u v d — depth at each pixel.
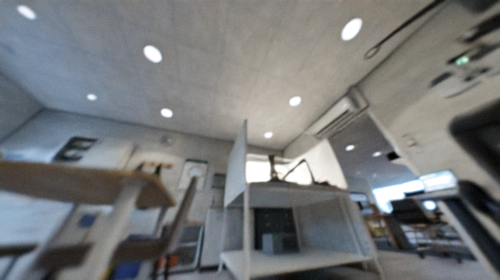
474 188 0.844
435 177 1.172
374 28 1.647
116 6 1.427
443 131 1.339
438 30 1.501
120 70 1.993
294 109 2.751
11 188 0.646
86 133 2.557
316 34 1.683
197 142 3.305
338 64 2.005
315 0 1.429
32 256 1.358
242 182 1.328
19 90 2.173
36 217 1.496
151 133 3.010
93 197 0.857
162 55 1.838
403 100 1.674
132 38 1.667
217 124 3.081
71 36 1.631
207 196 2.733
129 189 0.566
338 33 1.681
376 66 2.042
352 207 1.574
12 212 1.456
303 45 1.782
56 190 0.697
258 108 2.702
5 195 1.544
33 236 1.423
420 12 1.107
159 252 0.582
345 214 2.066
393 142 1.682
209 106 2.623
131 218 2.154
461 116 1.036
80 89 2.238
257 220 2.439
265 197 1.824
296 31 1.652
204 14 1.499
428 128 1.437
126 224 2.097
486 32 0.911
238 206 2.264
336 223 2.182
